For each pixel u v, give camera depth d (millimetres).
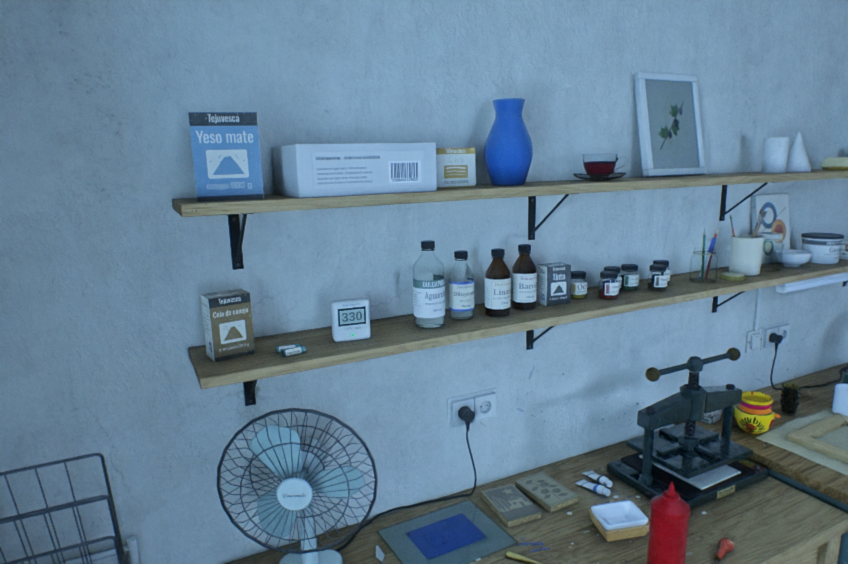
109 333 1203
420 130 1433
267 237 1313
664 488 1608
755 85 1943
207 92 1205
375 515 1560
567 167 1653
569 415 1829
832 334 2424
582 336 1794
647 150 1688
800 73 2036
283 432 1221
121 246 1185
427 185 1240
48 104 1087
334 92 1322
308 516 1296
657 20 1705
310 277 1374
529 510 1544
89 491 1240
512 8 1486
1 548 1183
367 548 1437
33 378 1156
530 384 1735
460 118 1476
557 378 1779
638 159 1768
